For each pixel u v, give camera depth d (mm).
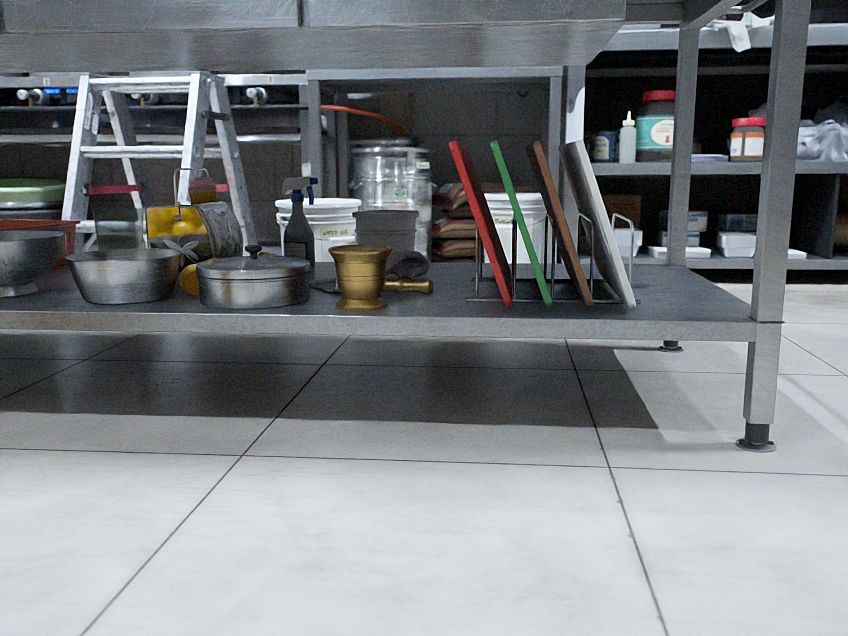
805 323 2347
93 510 1105
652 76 3469
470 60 1635
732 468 1244
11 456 1311
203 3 1243
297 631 817
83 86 2627
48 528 1052
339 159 3616
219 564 954
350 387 1699
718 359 1926
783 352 1994
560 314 1349
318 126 3052
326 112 3602
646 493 1151
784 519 1068
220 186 2822
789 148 1226
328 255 2625
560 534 1026
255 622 834
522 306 1426
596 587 898
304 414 1518
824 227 3082
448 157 3617
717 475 1217
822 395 1629
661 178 3548
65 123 3801
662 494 1148
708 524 1053
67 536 1029
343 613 849
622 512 1089
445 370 1834
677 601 870
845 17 3102
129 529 1047
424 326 1338
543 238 3143
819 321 2375
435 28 1244
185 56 1564
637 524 1053
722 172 2994
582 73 2959
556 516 1077
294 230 1959
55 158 3839
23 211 3407
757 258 1284
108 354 2004
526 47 1455
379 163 2939
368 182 2975
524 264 2011
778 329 1281
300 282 1460
